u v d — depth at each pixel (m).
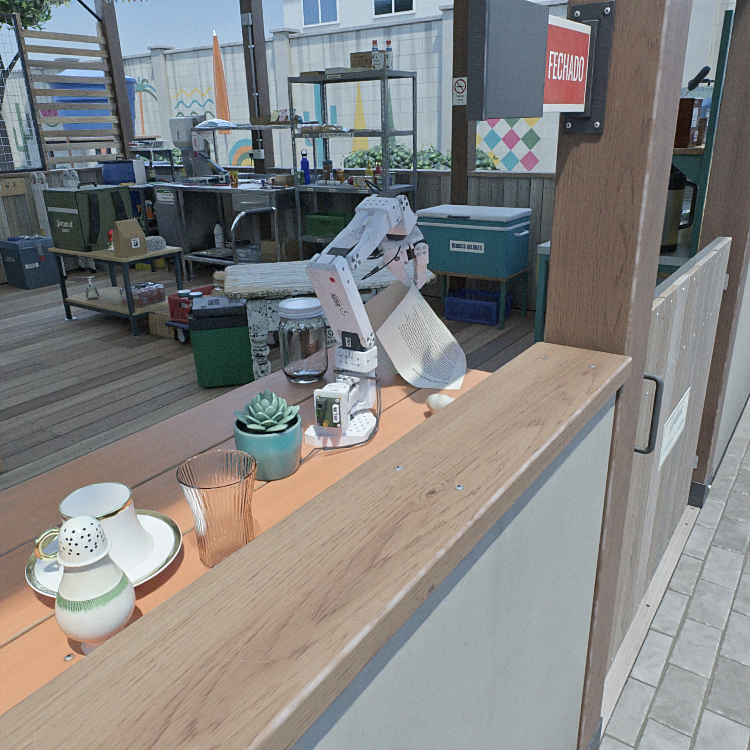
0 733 0.414
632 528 1.548
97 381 3.797
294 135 5.122
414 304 1.026
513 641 0.860
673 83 0.956
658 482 1.732
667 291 1.407
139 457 0.864
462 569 0.671
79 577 0.510
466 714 0.763
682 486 2.140
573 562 1.044
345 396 0.845
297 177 5.234
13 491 0.791
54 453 2.960
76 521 0.510
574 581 1.072
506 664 0.853
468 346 4.206
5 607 0.598
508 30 0.709
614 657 1.676
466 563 0.677
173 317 4.355
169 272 6.613
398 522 0.619
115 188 4.748
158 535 0.659
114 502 0.650
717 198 2.073
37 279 6.104
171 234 6.366
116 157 6.796
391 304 1.095
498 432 0.792
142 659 0.468
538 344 1.097
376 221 0.872
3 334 4.739
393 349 1.023
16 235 6.329
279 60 11.034
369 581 0.541
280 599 0.523
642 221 0.965
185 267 6.145
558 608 1.020
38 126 6.359
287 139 11.453
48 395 3.616
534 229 4.727
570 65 0.877
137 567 0.613
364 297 2.623
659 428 1.594
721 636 1.826
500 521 0.736
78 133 6.669
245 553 0.581
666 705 1.614
